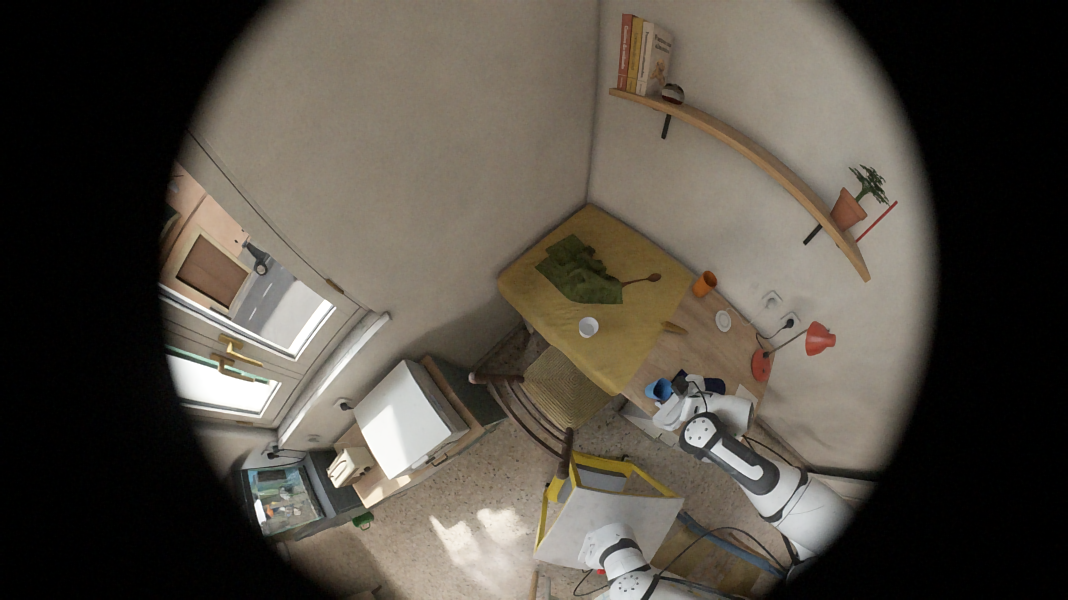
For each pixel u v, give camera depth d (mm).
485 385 1288
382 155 307
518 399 629
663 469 879
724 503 544
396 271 507
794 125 197
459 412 684
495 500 816
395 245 464
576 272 818
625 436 1065
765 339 628
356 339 478
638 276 846
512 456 1021
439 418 533
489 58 314
